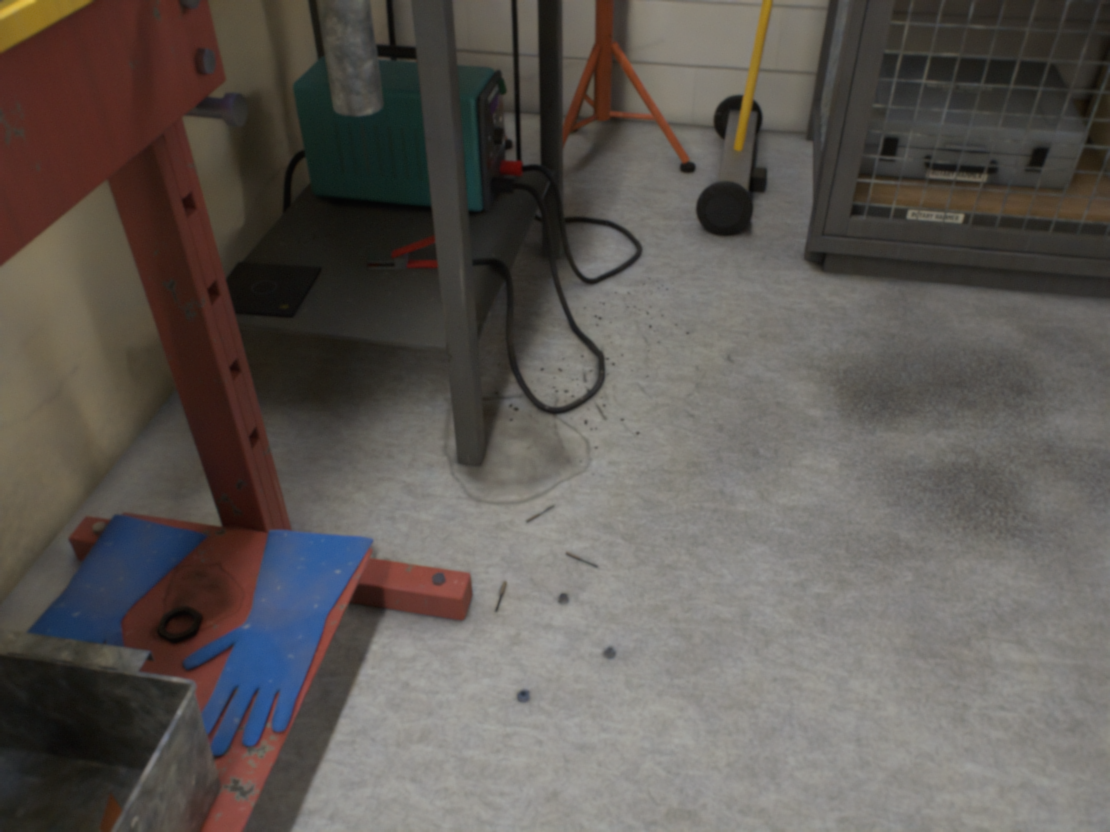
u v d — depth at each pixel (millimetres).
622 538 1499
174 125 1003
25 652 961
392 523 1527
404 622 1380
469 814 1162
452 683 1302
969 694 1284
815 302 1995
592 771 1203
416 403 1755
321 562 1266
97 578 1248
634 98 2644
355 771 1206
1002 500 1557
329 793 1184
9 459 1391
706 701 1278
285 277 1675
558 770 1205
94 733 1019
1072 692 1286
